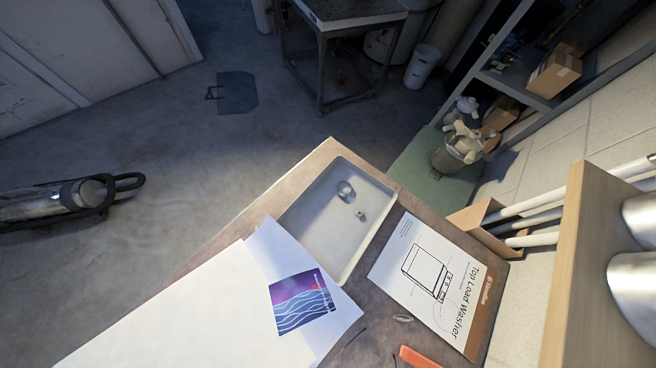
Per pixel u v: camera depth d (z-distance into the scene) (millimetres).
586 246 212
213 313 392
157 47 1730
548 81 811
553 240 428
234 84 1943
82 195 1065
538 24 1556
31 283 1046
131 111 1642
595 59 881
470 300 462
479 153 880
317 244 480
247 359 366
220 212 1344
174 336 369
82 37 1387
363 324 418
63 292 1045
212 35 2280
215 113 1744
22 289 1030
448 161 918
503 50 961
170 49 1808
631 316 177
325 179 568
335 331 405
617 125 531
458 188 984
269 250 450
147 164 1440
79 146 1440
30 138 1422
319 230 497
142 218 1264
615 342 170
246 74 2034
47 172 1325
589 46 975
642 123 472
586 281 193
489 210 605
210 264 433
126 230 1221
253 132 1698
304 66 2224
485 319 447
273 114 1825
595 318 178
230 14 2541
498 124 1262
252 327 391
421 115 2081
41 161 1354
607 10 1152
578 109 735
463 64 2046
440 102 2227
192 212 1321
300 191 545
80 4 1301
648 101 498
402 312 438
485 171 1100
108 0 1377
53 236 1158
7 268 1062
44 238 1147
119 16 1459
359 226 515
